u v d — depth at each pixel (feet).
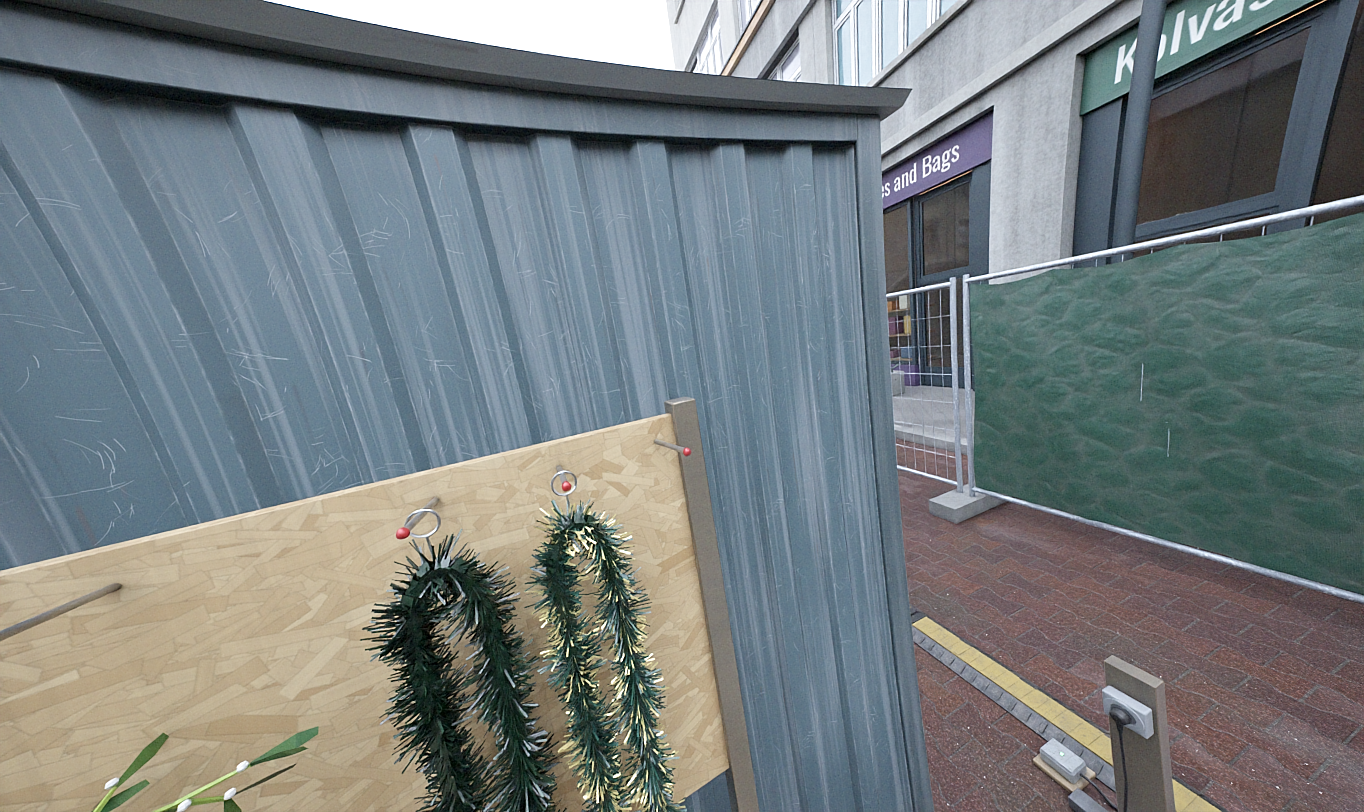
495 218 2.358
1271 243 6.561
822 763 3.887
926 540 10.244
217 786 1.605
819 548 3.634
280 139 1.964
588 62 2.251
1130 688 4.405
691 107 2.661
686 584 2.298
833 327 3.443
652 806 2.020
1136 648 6.874
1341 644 6.799
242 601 1.561
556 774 2.103
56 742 1.453
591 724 1.828
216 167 1.939
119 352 1.853
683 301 2.812
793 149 3.042
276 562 1.582
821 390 3.393
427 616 1.528
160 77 1.805
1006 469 10.301
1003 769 5.441
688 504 2.217
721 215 2.901
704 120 2.704
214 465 1.983
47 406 1.841
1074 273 8.373
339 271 2.074
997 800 5.156
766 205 3.061
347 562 1.662
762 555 3.385
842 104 3.028
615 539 1.818
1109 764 5.322
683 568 2.280
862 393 3.623
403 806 1.845
